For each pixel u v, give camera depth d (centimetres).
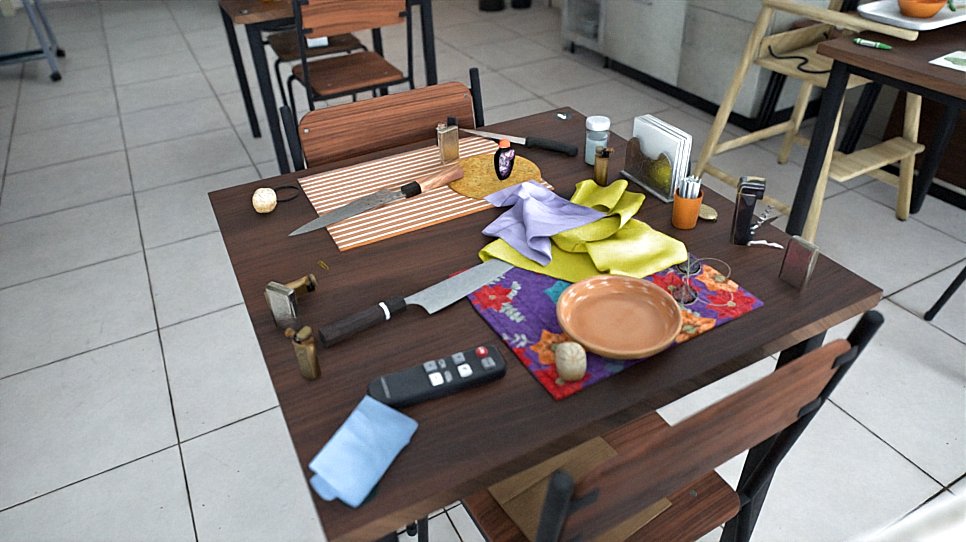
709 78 312.0
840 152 254.7
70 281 227.4
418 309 89.6
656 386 76.4
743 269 94.7
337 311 89.8
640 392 75.7
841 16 188.5
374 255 100.8
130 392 182.3
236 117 346.0
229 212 113.3
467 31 464.0
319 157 134.9
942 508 37.4
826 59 221.5
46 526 148.3
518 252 98.5
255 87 383.2
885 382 176.0
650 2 331.7
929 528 36.4
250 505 151.1
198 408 176.5
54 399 181.0
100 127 341.1
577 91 360.6
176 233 251.3
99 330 204.9
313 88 249.1
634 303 87.1
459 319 87.6
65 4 572.6
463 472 67.4
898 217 241.9
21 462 163.5
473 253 100.4
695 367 78.7
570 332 79.7
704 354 80.5
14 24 524.4
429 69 272.3
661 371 78.4
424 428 72.4
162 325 205.9
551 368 78.8
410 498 65.1
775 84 286.4
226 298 216.4
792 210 208.8
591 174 120.4
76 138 330.3
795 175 273.1
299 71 264.9
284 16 231.8
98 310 213.3
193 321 207.1
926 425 163.6
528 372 79.0
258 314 89.9
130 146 319.9
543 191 111.4
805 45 232.0
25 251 244.3
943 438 160.1
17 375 189.4
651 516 94.9
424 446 70.3
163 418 174.0
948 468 153.0
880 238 232.6
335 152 136.0
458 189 116.4
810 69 213.9
